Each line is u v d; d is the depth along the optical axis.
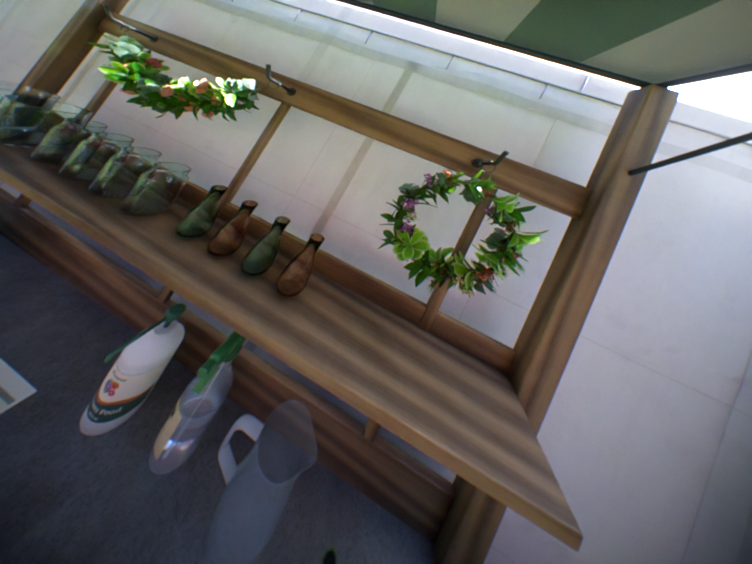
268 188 0.618
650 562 0.404
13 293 0.464
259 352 0.543
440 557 0.344
